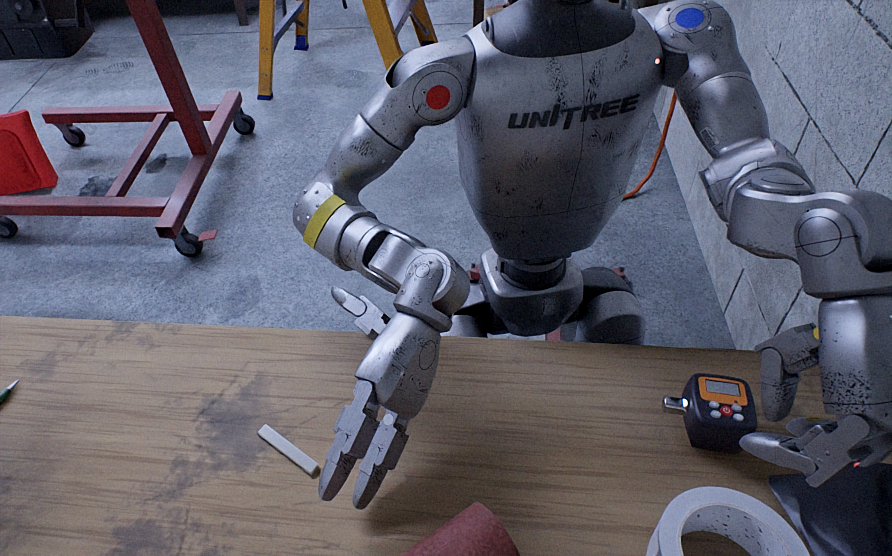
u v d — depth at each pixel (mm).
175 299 2016
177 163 2554
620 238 1989
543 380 679
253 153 2544
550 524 573
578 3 611
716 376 607
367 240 651
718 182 585
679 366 673
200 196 2382
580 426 637
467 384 686
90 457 674
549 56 649
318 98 2790
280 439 657
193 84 3007
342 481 553
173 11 3651
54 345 792
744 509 516
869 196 422
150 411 707
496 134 687
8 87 3199
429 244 2065
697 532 554
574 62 649
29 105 3040
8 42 1989
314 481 627
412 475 620
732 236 480
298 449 647
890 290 406
